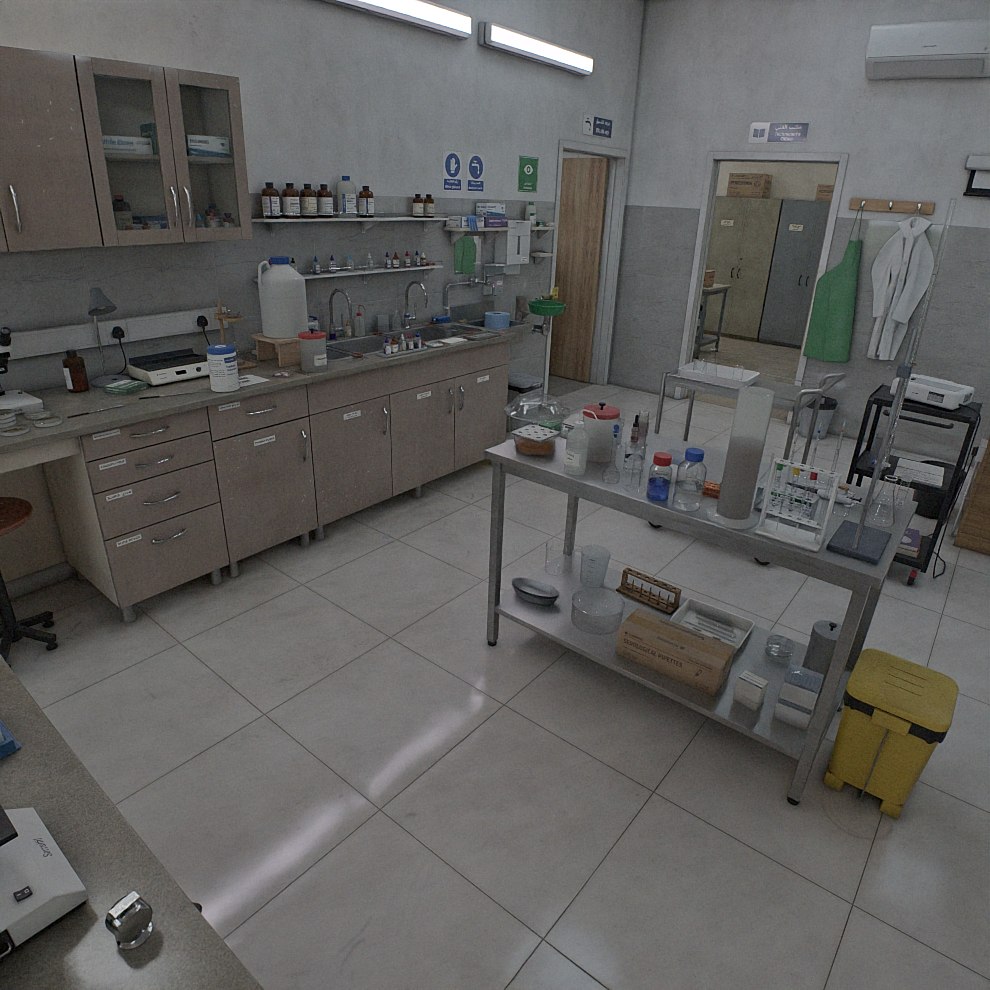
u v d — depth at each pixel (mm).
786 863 1807
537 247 5092
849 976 1521
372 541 3452
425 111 3871
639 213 5878
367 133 3604
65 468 2565
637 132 5664
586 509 3899
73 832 893
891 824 1928
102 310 2700
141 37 2608
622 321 6309
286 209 3273
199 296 3135
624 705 2387
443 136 4036
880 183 4652
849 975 1523
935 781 2081
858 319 5018
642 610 2391
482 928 1621
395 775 2059
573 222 6156
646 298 6083
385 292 4037
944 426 2858
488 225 4382
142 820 1860
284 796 1966
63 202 2311
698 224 5566
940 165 4391
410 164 3900
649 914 1666
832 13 4505
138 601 2689
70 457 2482
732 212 8667
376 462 3551
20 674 2396
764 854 1833
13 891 752
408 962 1537
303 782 2018
